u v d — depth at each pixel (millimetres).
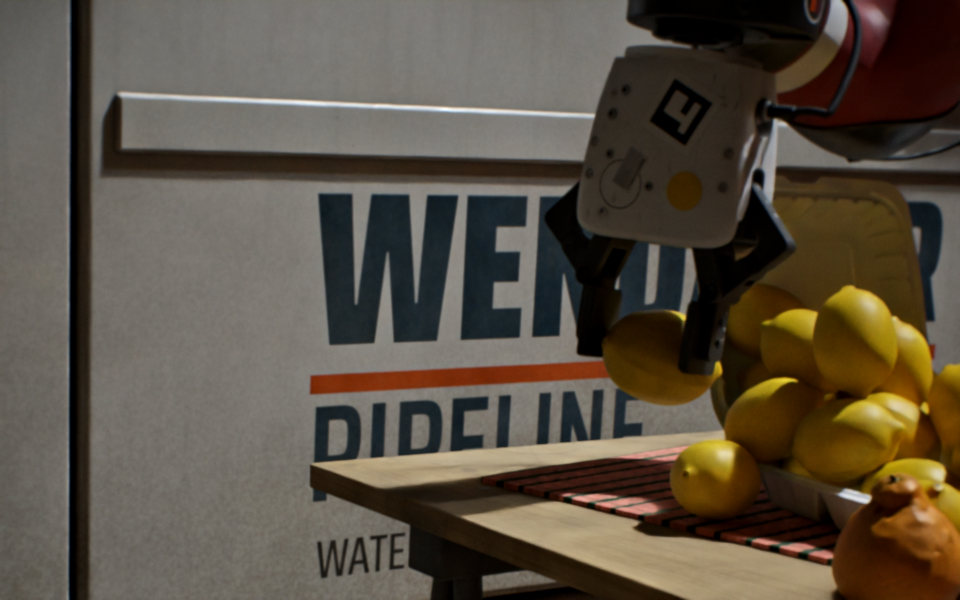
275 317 1627
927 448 1188
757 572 1080
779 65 1231
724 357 1304
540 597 1880
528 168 1747
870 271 1364
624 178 987
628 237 995
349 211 1646
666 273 1868
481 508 1225
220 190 1572
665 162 972
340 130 1618
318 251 1637
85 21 1478
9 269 1486
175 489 1606
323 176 1625
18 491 1530
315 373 1661
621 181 989
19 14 1449
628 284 1844
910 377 1215
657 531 1178
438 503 1235
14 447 1520
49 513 1549
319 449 1679
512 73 1715
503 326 1767
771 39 982
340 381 1677
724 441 1185
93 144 1500
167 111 1523
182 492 1610
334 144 1618
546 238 1775
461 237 1720
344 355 1675
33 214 1488
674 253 1869
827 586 1054
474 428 1773
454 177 1702
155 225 1545
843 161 1968
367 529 1728
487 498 1258
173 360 1579
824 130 1307
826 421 1155
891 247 1353
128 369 1557
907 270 1346
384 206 1666
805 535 1166
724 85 953
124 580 1596
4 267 1484
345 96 1621
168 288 1563
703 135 959
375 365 1695
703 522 1191
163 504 1602
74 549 1576
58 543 1559
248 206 1590
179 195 1551
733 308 1272
